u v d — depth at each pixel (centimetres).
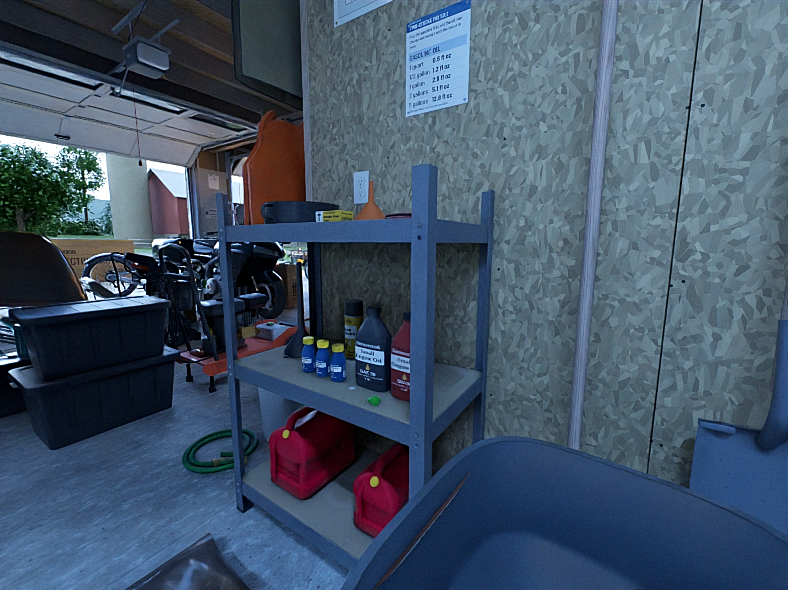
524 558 52.3
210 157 700.6
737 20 67.3
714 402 75.8
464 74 98.2
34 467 141.8
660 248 78.0
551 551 52.0
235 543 106.5
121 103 439.0
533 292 94.6
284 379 98.5
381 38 112.2
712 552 41.8
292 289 482.5
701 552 42.5
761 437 67.1
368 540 94.3
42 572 96.9
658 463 83.0
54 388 147.5
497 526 53.7
